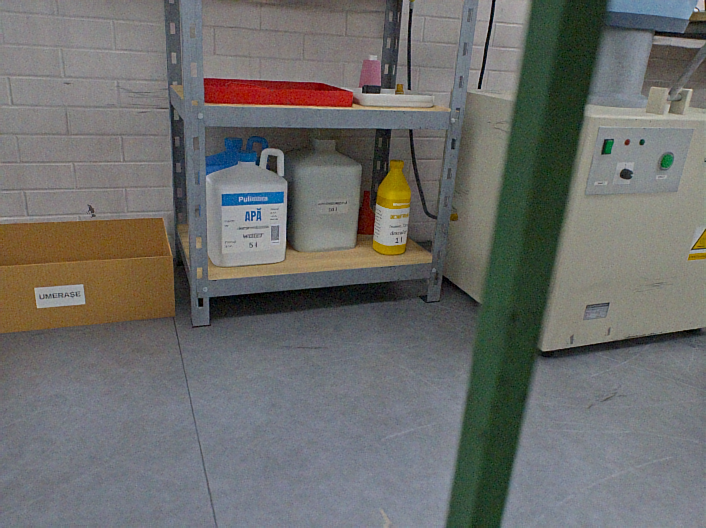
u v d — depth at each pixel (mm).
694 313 1483
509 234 343
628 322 1406
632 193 1255
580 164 1188
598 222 1254
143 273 1381
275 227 1460
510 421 385
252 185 1398
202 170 1274
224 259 1440
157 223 1664
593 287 1320
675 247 1369
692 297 1457
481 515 410
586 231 1251
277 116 1292
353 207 1584
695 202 1338
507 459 398
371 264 1537
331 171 1522
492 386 370
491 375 370
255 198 1411
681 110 1309
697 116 1298
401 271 1557
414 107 1464
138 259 1365
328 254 1587
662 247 1353
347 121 1353
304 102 1334
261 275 1421
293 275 1448
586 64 306
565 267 1268
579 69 305
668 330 1471
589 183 1202
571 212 1222
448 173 1534
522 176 328
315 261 1531
